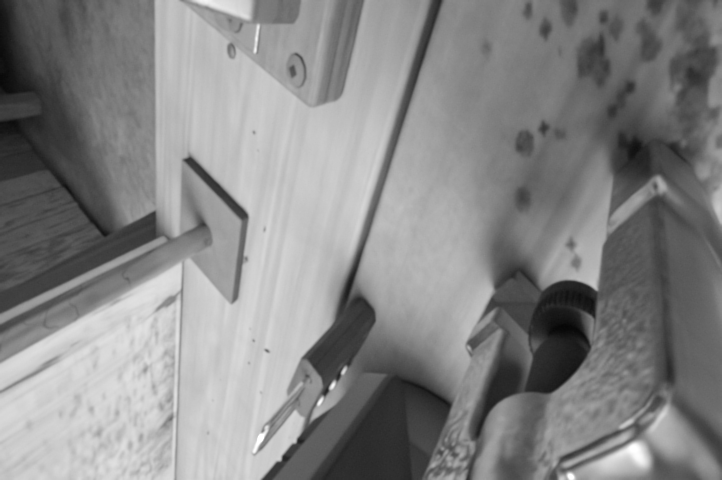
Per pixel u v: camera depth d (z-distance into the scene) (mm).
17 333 146
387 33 131
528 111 113
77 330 205
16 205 2153
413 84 140
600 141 105
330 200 166
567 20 102
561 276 121
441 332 153
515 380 88
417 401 159
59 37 1956
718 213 96
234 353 249
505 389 85
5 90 2593
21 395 194
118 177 2018
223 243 211
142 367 263
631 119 100
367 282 168
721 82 89
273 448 255
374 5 131
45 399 207
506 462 50
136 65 1638
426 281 150
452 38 120
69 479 251
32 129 2514
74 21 1828
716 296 58
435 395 164
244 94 178
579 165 110
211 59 184
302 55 129
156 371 278
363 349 181
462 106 124
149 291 237
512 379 88
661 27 92
